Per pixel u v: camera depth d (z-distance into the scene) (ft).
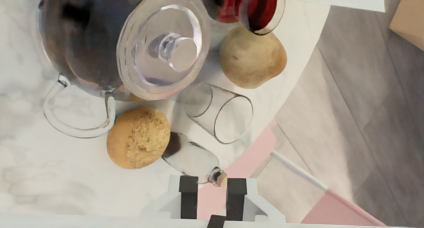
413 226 11.160
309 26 2.557
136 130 1.975
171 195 0.887
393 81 8.400
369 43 7.569
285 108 6.874
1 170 1.796
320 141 7.688
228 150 2.510
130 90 1.522
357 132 8.266
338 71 7.332
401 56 8.274
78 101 1.889
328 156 7.978
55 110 1.844
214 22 2.161
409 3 7.588
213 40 2.194
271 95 2.564
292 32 2.493
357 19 7.170
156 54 1.514
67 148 1.932
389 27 7.720
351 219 3.981
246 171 4.221
